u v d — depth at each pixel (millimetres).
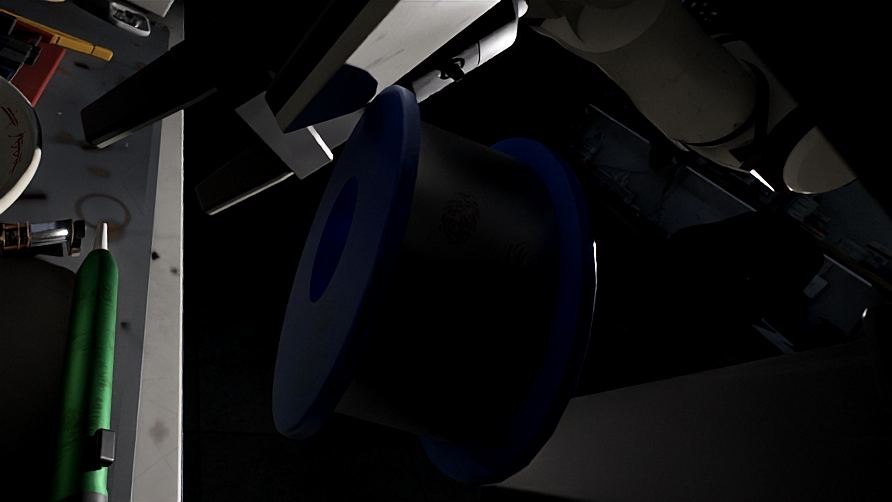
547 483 61
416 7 60
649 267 1758
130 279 273
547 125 2078
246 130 2416
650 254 2325
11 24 369
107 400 195
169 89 213
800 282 1337
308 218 2040
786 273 1340
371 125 84
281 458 1077
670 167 2415
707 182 2260
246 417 1112
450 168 68
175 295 285
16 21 371
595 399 72
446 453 73
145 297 268
